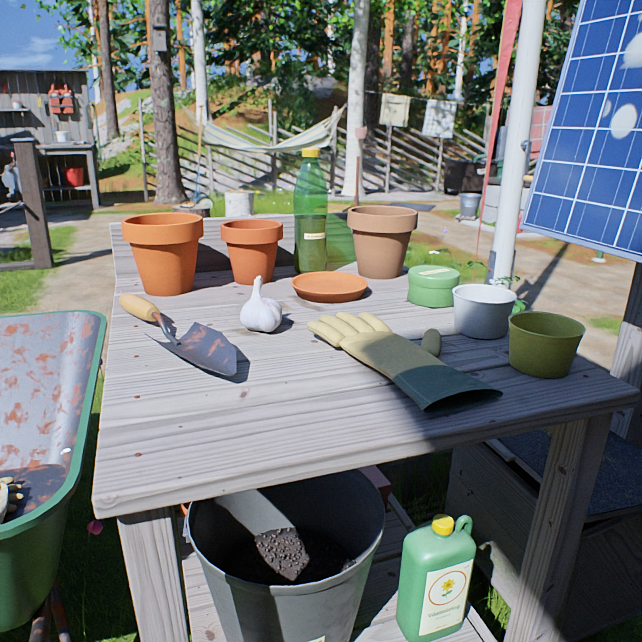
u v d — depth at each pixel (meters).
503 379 0.572
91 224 5.858
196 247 0.839
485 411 0.506
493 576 1.131
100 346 1.174
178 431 0.465
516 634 0.715
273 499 0.885
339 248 1.055
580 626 0.984
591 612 0.978
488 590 1.243
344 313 0.702
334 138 8.362
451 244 5.067
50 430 1.243
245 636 0.690
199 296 0.836
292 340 0.669
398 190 9.495
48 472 1.175
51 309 3.121
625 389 0.552
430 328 0.678
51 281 3.687
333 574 0.809
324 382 0.560
